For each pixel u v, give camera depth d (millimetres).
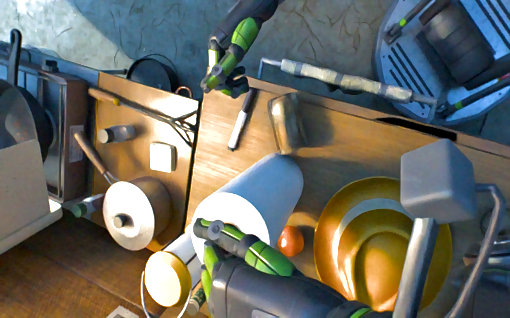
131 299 787
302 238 602
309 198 619
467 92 1015
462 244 539
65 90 816
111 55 1780
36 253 857
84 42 1829
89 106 849
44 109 850
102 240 982
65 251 894
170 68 1591
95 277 827
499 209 106
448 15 900
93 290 784
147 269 522
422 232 125
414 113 1081
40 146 756
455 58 926
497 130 1214
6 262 801
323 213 598
